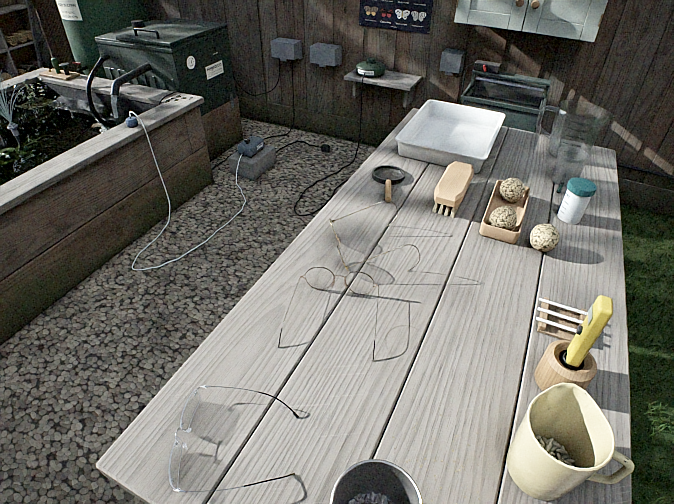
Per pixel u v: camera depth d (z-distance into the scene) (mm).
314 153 2748
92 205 1770
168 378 1477
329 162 2659
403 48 2391
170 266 1918
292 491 481
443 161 1045
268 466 502
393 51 2420
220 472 495
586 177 1030
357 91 2529
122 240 1977
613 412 555
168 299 1764
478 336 654
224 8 2725
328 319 681
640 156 2166
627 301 1778
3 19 3416
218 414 552
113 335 1615
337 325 669
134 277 1861
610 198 959
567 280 751
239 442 524
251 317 680
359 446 522
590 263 786
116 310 1713
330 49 2471
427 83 2450
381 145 1140
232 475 493
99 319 1675
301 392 579
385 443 525
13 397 1400
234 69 2981
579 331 522
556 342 580
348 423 545
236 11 2697
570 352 543
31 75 2473
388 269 769
